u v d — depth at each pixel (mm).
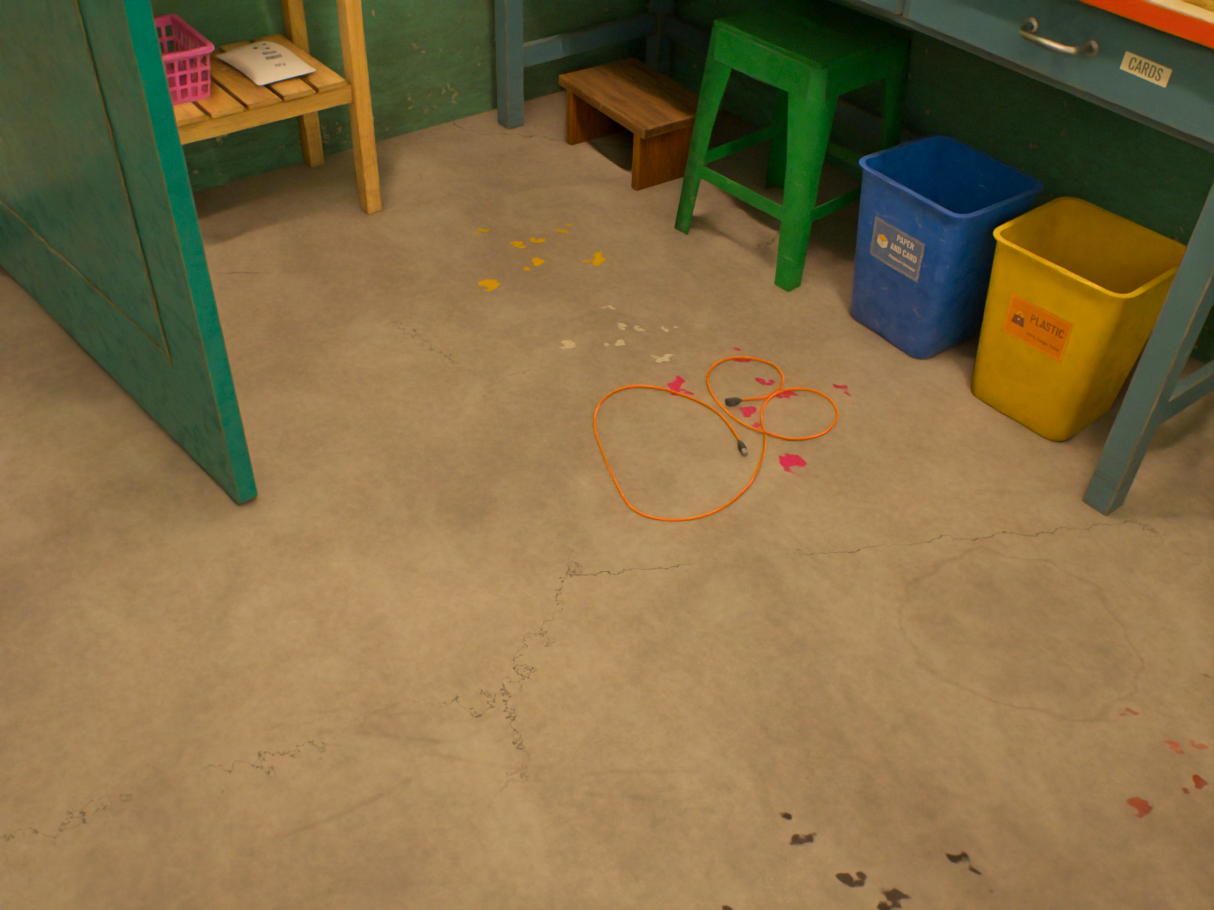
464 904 1332
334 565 1725
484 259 2396
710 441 1983
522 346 2169
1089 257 2034
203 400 1704
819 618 1688
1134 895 1377
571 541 1785
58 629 1610
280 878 1346
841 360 2180
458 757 1481
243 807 1413
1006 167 2103
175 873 1345
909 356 2199
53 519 1772
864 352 2203
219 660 1582
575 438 1973
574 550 1771
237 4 2392
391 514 1813
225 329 2168
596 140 2835
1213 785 1499
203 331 1592
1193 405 2120
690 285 2355
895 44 2203
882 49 2182
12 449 1888
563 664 1603
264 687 1551
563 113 2943
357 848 1379
